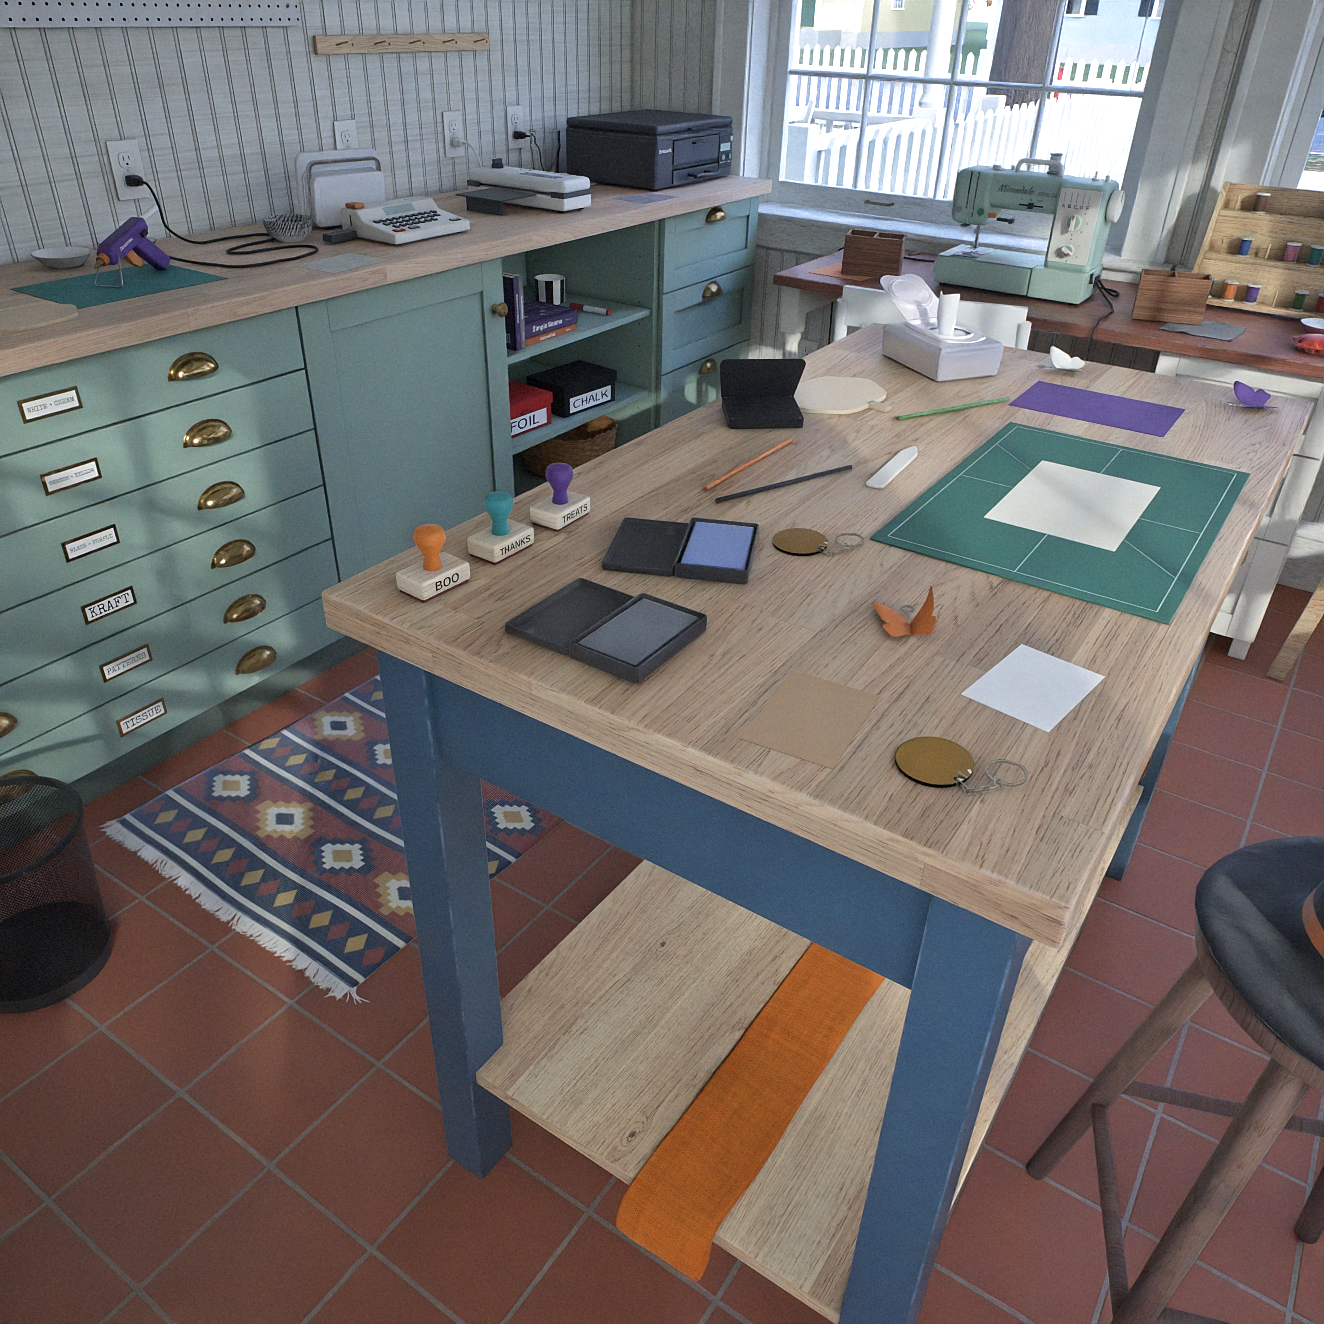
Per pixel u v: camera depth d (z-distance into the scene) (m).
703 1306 1.313
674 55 3.357
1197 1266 1.369
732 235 3.296
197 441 1.946
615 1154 1.243
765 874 0.869
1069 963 1.798
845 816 0.737
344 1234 1.378
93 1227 1.378
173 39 2.225
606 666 0.876
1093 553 1.088
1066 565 1.063
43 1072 1.571
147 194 2.277
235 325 1.956
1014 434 1.384
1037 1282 1.347
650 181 3.023
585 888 1.921
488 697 0.911
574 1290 1.326
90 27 2.086
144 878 1.916
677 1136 1.252
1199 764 2.281
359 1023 1.659
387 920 1.835
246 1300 1.306
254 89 2.410
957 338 1.585
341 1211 1.404
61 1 2.011
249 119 2.421
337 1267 1.343
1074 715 0.844
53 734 1.912
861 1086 1.329
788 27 3.243
